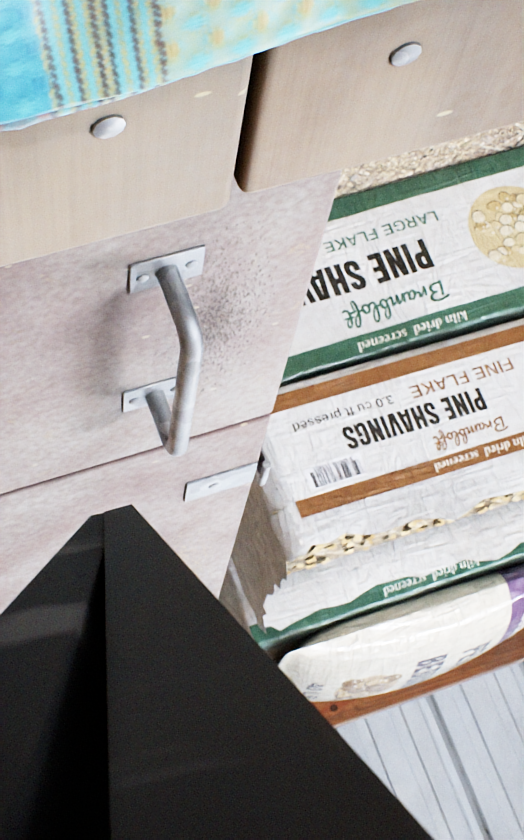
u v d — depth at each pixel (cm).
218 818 5.1
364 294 231.8
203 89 33.0
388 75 35.3
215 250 66.6
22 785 5.6
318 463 216.9
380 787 5.0
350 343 227.9
